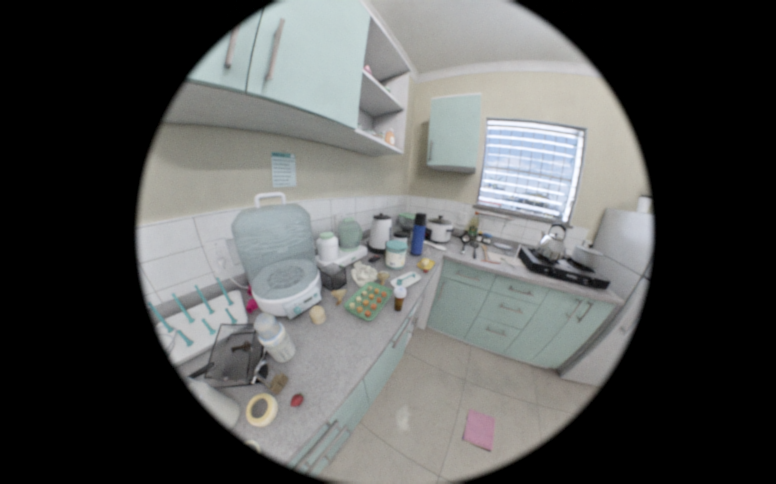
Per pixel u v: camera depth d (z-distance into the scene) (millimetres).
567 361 536
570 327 511
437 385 707
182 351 126
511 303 726
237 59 114
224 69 106
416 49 739
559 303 551
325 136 505
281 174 480
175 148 159
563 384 480
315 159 598
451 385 698
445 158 987
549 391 480
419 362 883
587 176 620
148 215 131
